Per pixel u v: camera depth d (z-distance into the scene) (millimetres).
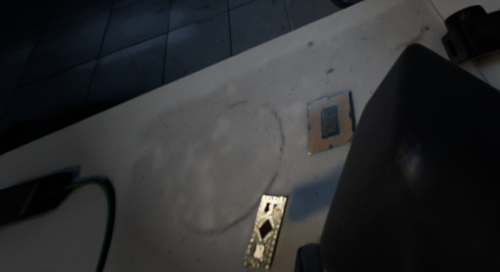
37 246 119
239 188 134
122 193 132
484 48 137
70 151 143
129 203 129
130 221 125
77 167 139
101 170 138
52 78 842
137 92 818
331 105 157
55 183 129
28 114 771
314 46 188
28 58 885
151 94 164
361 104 162
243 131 151
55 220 125
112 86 829
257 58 181
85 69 863
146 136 149
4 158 141
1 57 885
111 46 919
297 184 135
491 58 184
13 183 134
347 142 145
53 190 125
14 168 138
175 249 119
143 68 869
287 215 127
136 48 916
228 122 154
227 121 154
